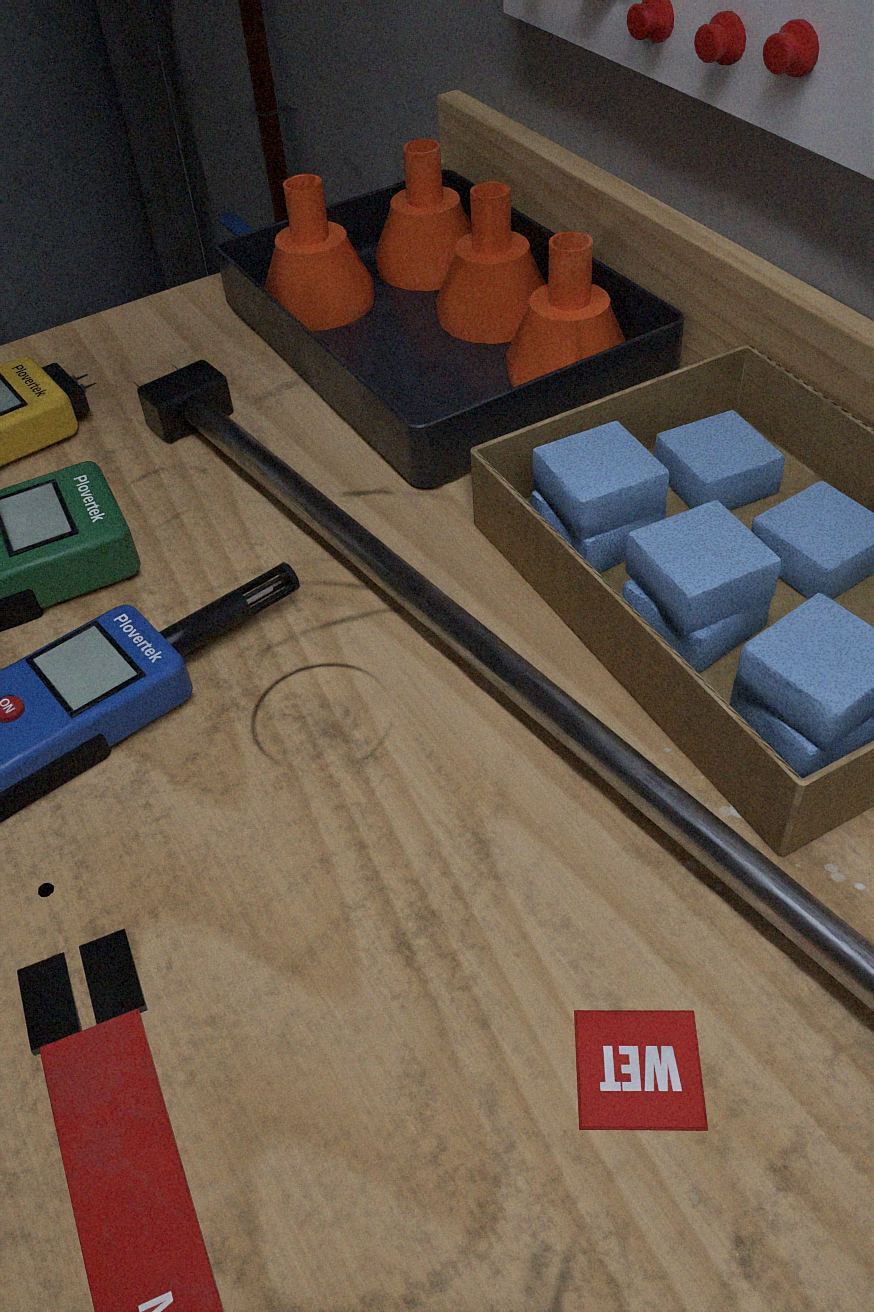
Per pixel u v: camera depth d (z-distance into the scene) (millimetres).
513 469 595
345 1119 392
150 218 1779
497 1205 370
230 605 547
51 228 1191
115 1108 396
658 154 672
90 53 1185
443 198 769
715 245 643
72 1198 375
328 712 523
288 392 709
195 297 801
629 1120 385
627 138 691
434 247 763
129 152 1322
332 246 730
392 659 544
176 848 476
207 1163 385
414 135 924
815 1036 402
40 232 1183
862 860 451
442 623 526
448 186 824
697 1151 377
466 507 619
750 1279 349
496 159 794
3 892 466
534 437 588
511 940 437
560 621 554
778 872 418
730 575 491
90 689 503
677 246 662
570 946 433
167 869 469
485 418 618
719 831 432
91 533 571
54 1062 409
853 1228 357
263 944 442
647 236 683
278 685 537
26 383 680
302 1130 391
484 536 602
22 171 1137
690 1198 367
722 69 567
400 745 507
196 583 590
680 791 447
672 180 671
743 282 626
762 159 601
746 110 565
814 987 415
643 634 483
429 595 535
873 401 577
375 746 507
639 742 500
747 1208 364
